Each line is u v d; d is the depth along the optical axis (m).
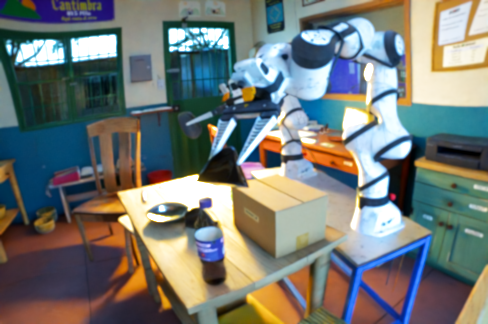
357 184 2.568
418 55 1.755
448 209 1.382
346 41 0.660
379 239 0.883
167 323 1.336
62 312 1.359
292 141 1.534
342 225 1.022
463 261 1.347
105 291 1.573
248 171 2.494
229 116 0.629
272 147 2.592
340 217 1.088
